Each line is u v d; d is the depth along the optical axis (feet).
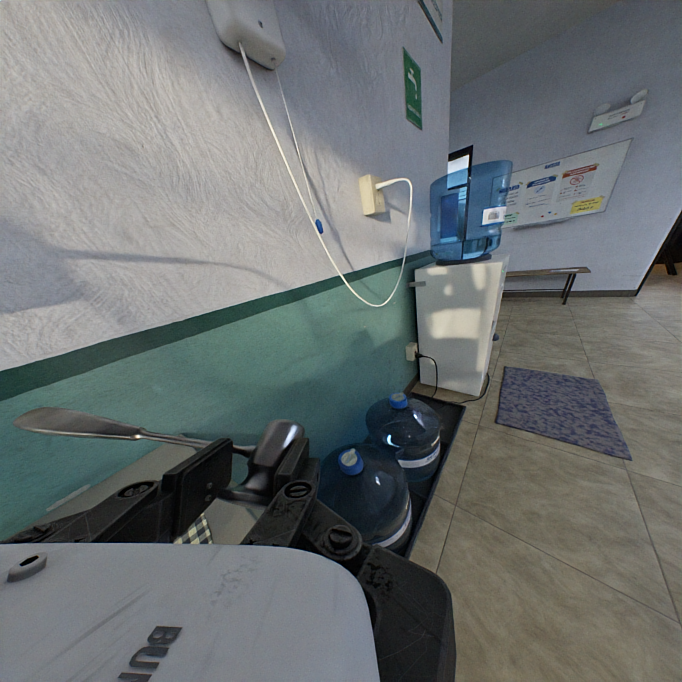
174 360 1.189
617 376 4.002
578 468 2.671
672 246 9.810
